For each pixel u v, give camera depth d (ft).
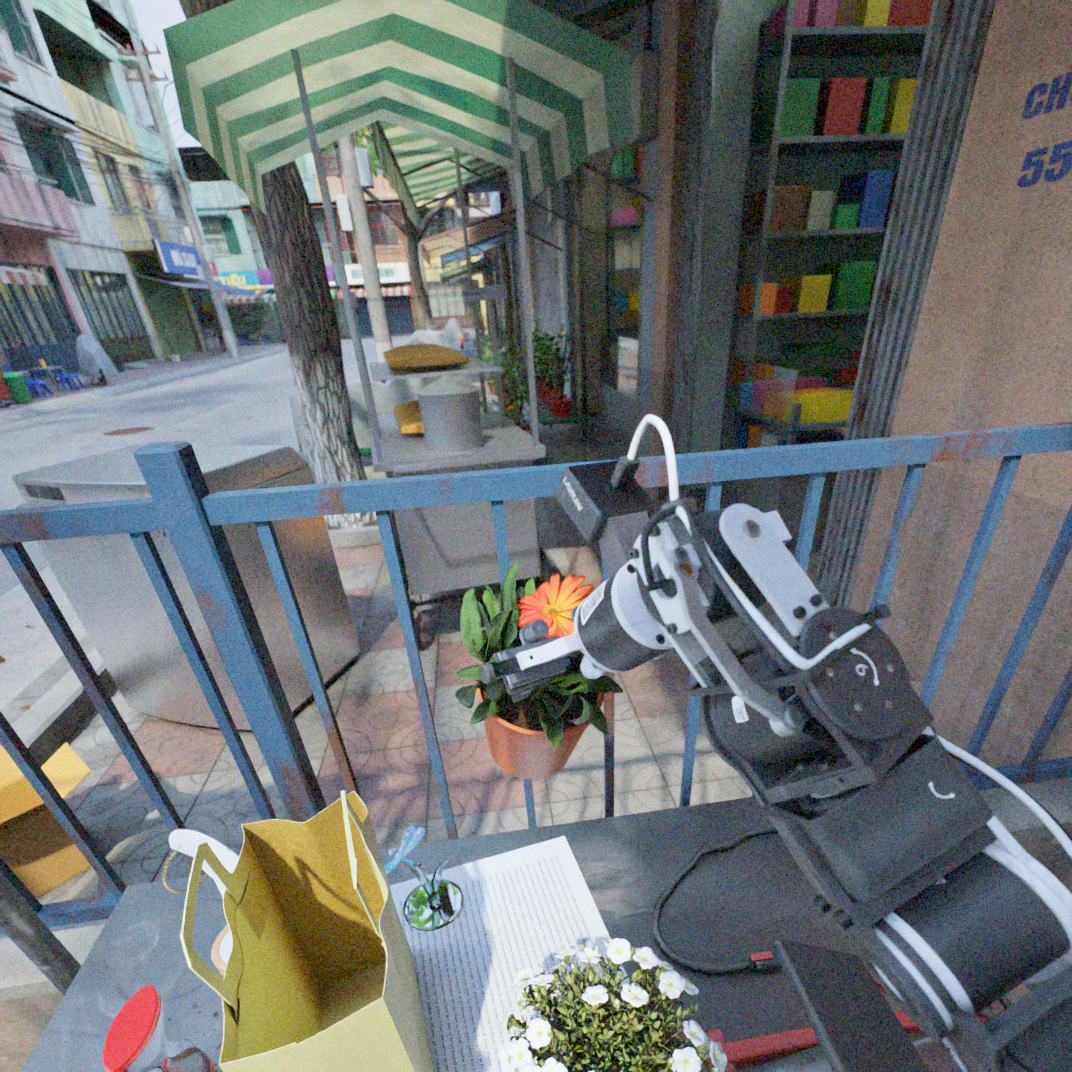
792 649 0.787
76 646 2.372
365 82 7.316
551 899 2.454
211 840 1.986
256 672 2.472
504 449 7.739
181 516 2.100
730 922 2.334
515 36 5.794
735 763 1.009
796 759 1.043
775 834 2.700
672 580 0.949
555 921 2.366
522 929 2.343
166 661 7.107
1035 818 3.728
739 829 2.735
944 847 0.841
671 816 2.822
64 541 6.492
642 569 0.983
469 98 7.532
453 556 8.375
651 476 2.301
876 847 0.843
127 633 7.029
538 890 2.494
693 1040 1.459
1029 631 3.037
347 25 5.785
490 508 8.167
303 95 5.565
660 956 2.227
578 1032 1.536
